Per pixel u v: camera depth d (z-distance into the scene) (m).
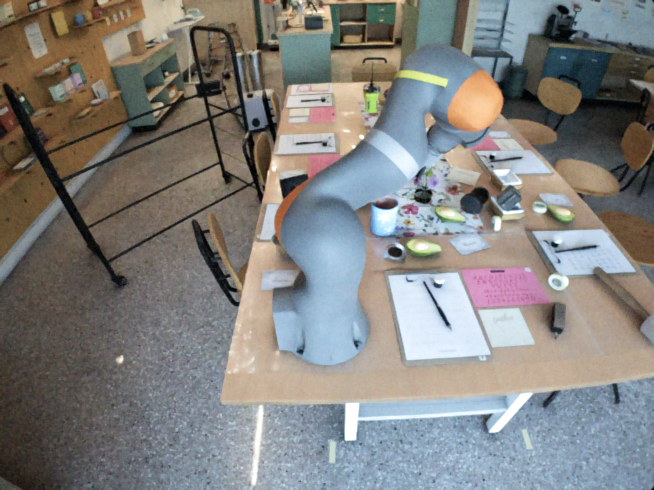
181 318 1.981
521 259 1.179
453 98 0.668
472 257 1.196
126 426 1.518
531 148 1.781
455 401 1.309
